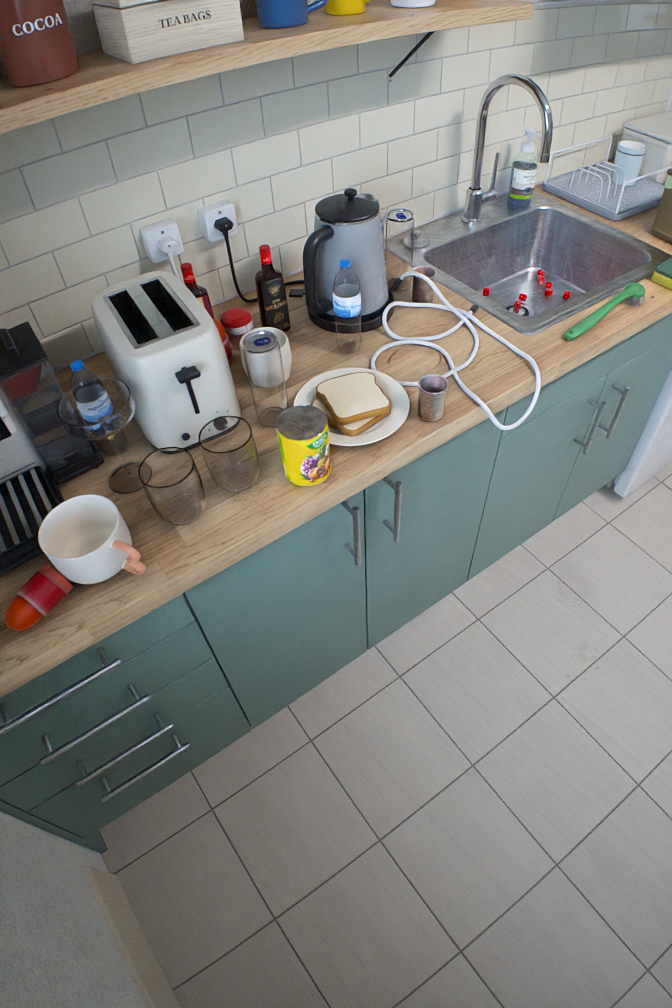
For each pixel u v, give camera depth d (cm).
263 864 135.7
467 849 135.9
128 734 108.2
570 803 141.1
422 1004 115.7
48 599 75.5
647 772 144.4
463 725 155.3
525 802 142.0
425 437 96.4
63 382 110.2
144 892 132.0
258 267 125.5
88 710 95.5
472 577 166.3
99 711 97.6
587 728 152.9
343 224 101.3
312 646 131.6
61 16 66.3
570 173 159.8
